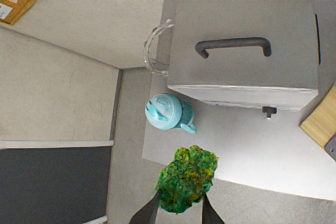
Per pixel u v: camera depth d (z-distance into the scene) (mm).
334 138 282
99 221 1725
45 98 1236
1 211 955
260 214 1071
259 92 216
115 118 1855
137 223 180
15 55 1014
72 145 1461
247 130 401
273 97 234
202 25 248
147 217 191
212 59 236
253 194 1116
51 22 878
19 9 700
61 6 719
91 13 785
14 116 1050
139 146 1666
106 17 819
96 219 1708
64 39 1130
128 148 1736
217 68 231
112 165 1834
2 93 970
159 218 1474
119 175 1768
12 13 731
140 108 1706
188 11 263
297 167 335
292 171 339
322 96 322
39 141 1213
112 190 1804
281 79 188
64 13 784
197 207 1311
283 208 1001
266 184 364
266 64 199
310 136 316
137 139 1687
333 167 295
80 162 1548
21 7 684
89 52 1386
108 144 1803
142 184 1605
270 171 364
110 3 697
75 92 1451
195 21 255
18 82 1055
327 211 852
